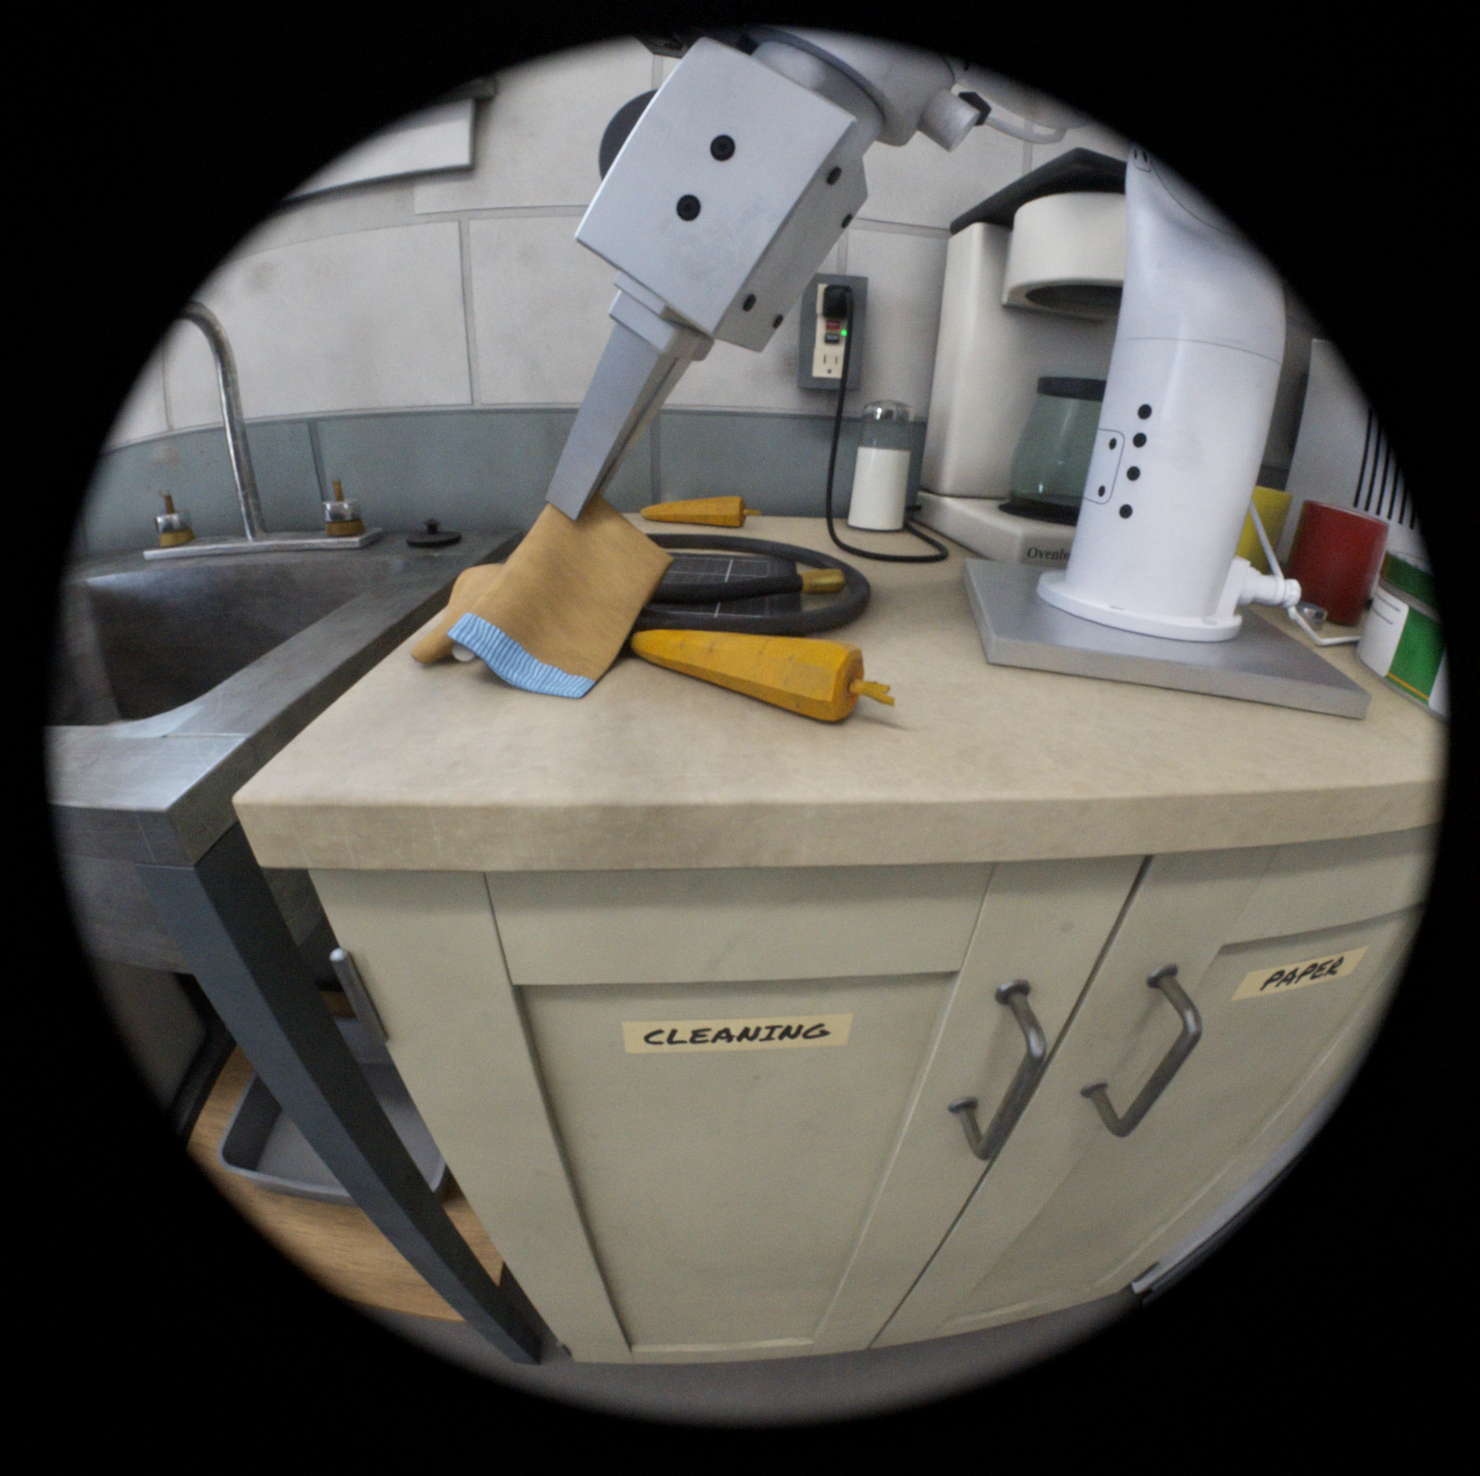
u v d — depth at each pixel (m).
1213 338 0.267
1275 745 0.248
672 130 0.168
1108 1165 0.410
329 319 0.597
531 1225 0.368
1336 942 0.307
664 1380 0.622
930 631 0.363
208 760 0.241
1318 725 0.269
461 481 0.696
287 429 0.647
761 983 0.273
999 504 0.627
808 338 0.615
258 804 0.188
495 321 0.619
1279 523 0.513
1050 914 0.255
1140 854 0.227
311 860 0.200
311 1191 0.640
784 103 0.158
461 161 0.528
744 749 0.229
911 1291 0.494
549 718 0.245
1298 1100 0.397
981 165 0.572
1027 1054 0.254
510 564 0.273
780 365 0.664
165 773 0.230
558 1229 0.373
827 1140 0.347
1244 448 0.288
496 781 0.203
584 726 0.240
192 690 0.615
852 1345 0.585
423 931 0.235
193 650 0.597
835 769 0.219
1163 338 0.282
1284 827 0.228
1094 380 0.479
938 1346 0.660
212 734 0.262
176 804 0.215
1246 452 0.289
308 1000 0.297
